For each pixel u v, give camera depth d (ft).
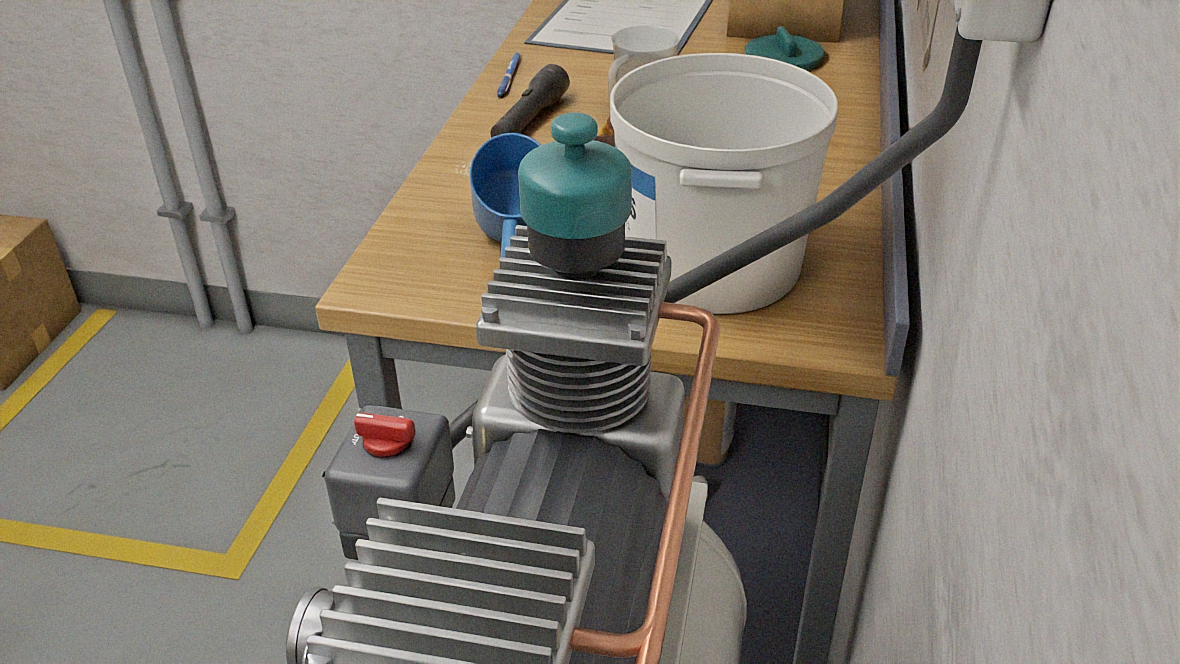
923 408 2.877
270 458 7.066
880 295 3.426
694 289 2.650
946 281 2.743
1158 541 1.133
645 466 2.214
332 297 3.448
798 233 2.492
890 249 3.368
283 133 7.161
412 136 6.962
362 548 1.526
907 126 4.181
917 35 4.233
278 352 7.980
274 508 6.696
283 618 6.026
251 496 6.790
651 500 2.173
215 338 8.127
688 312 2.090
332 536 6.511
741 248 2.564
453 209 3.890
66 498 6.799
